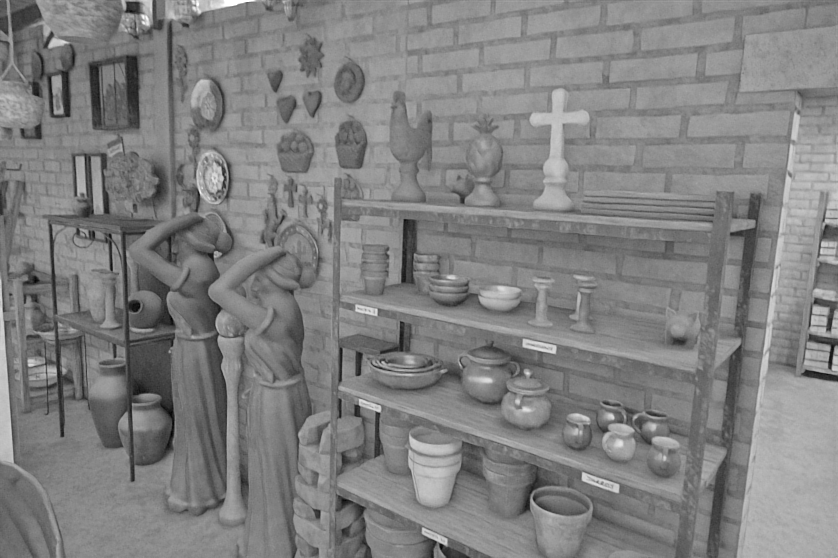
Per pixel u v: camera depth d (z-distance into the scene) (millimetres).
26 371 4500
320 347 3101
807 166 6280
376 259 2310
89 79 4127
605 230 1674
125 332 3442
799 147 6305
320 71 2907
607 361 1709
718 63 1870
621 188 2090
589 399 2242
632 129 2047
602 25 2075
